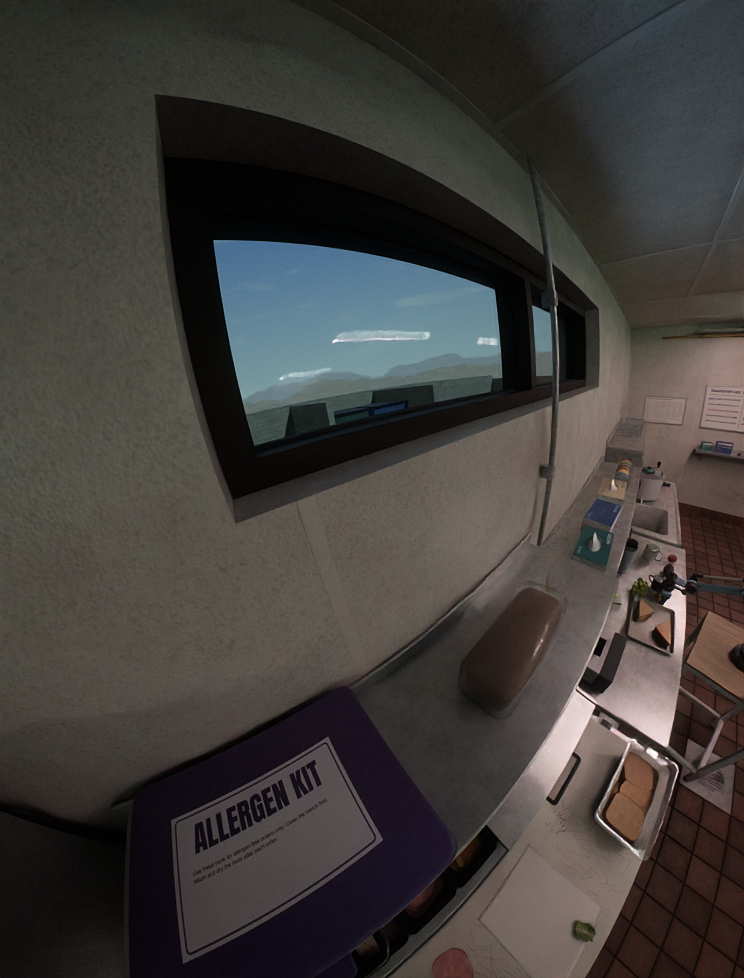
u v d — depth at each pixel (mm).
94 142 74
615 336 1411
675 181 286
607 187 388
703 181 246
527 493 635
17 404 101
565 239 585
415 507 367
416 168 241
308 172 226
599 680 650
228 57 89
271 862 116
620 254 735
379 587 361
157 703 191
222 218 232
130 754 168
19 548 110
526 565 630
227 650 238
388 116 195
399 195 296
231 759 223
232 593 233
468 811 185
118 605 165
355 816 165
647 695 558
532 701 308
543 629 346
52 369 112
